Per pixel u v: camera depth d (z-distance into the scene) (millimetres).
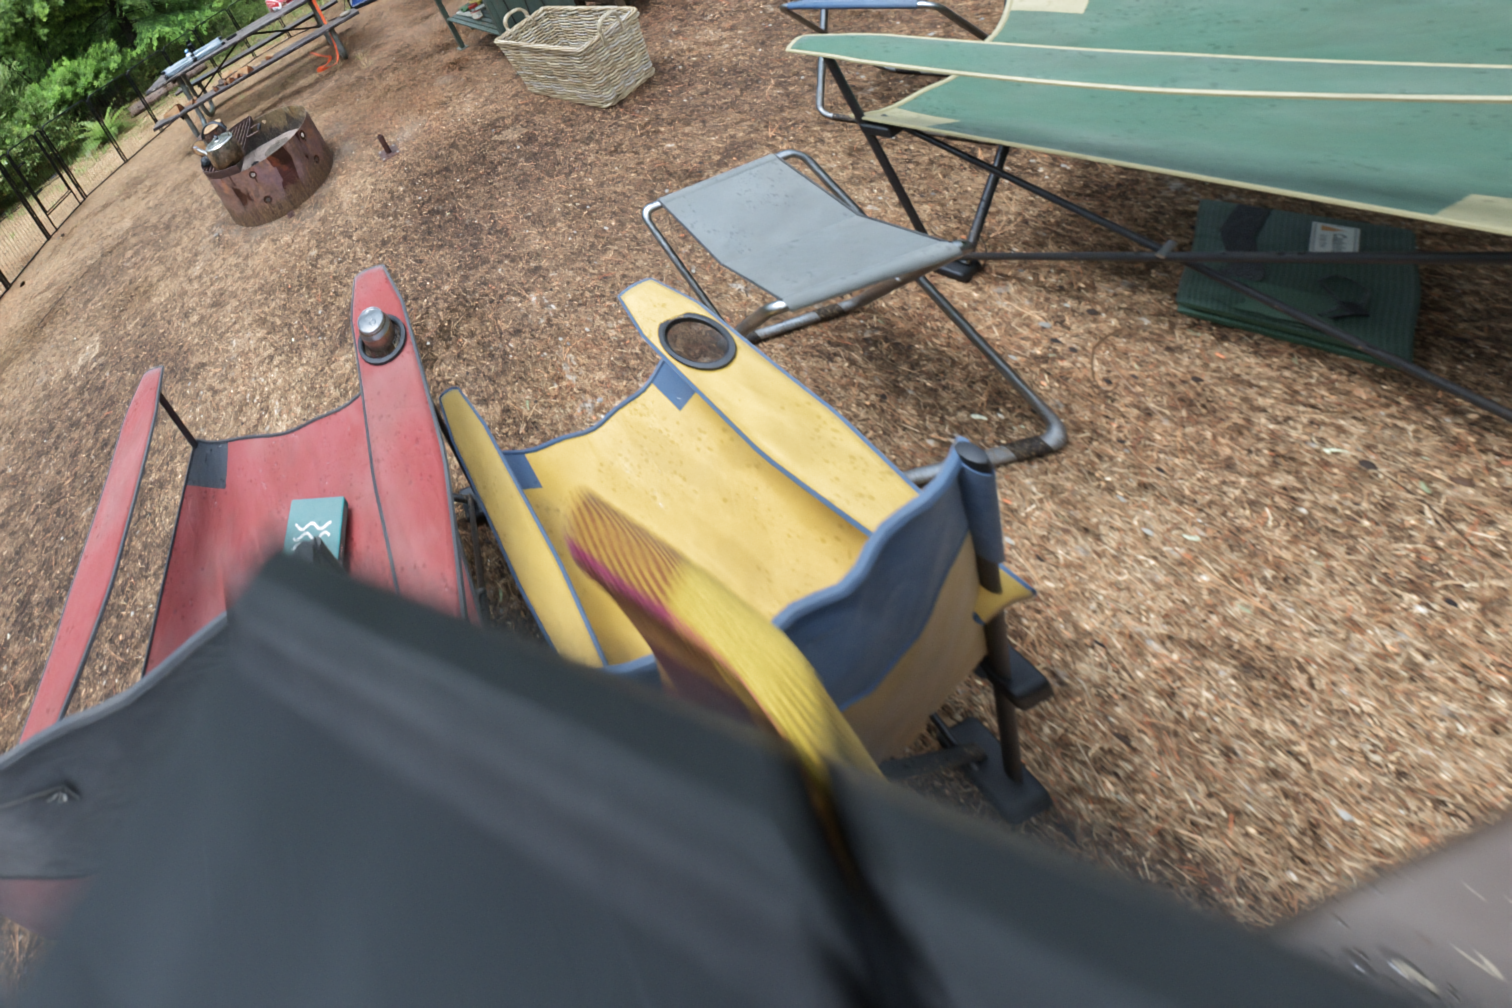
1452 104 634
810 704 56
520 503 719
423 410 743
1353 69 533
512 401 1232
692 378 746
